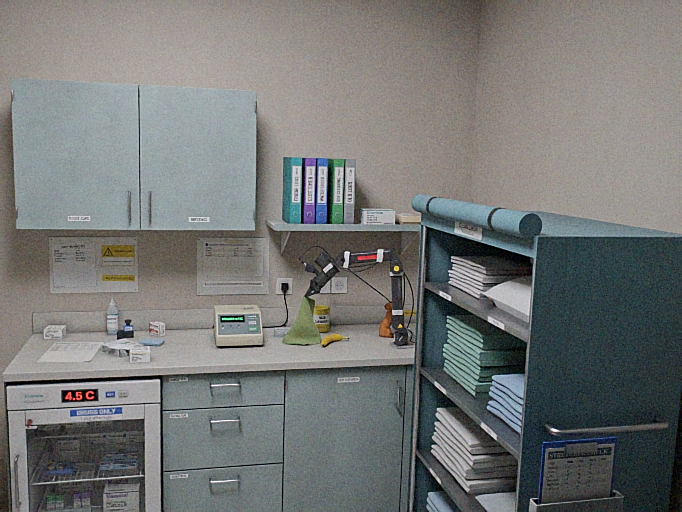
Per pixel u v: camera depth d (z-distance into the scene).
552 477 1.836
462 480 2.552
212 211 3.010
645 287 1.969
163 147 2.920
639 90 2.317
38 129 2.795
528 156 3.046
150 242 3.297
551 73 2.858
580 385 1.968
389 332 3.339
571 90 2.714
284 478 3.001
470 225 2.285
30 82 2.762
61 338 3.139
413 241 3.615
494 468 2.523
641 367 2.008
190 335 3.269
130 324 3.316
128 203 2.886
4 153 3.088
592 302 1.935
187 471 2.892
